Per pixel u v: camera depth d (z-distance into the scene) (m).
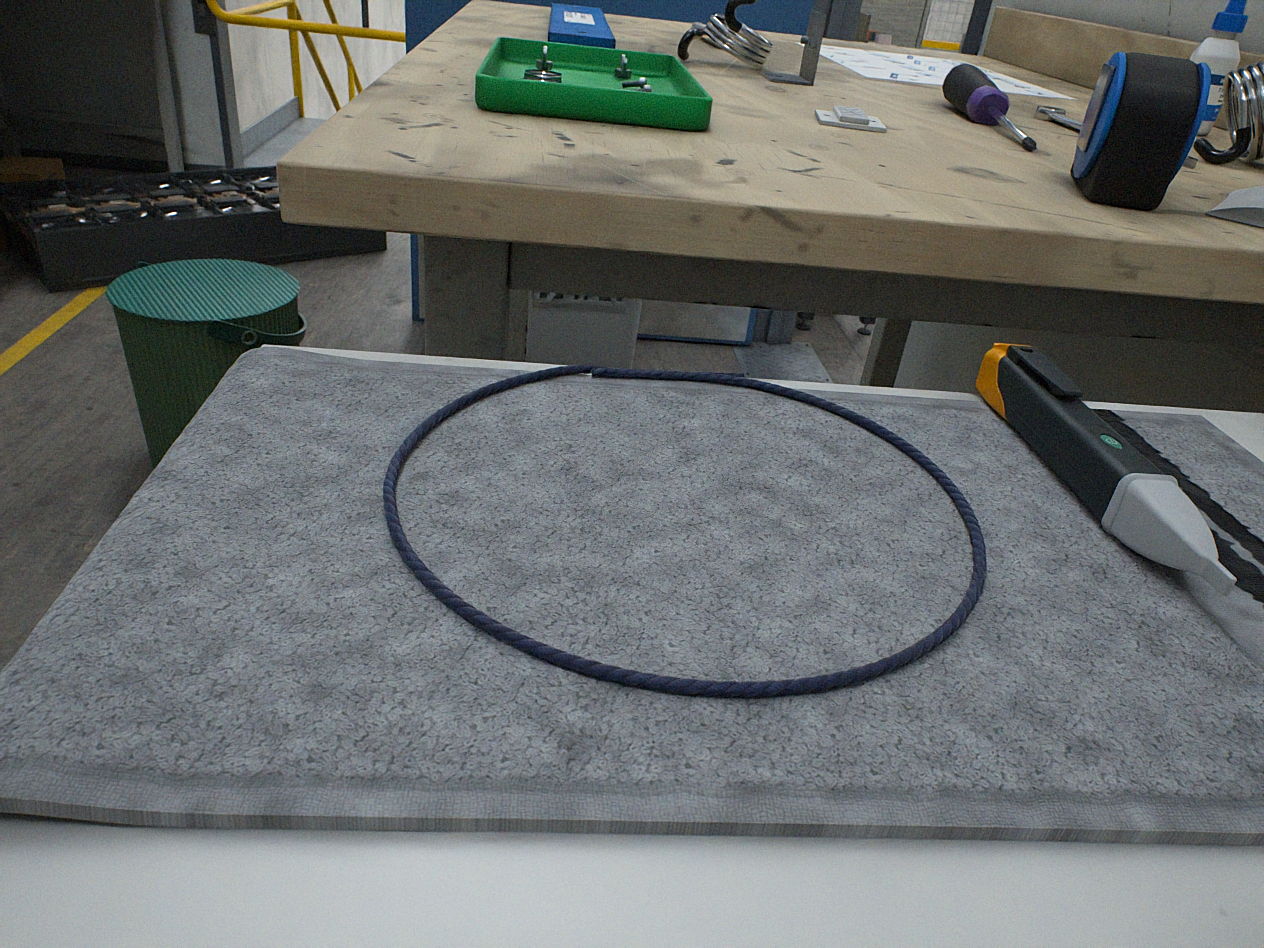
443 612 0.221
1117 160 0.434
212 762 0.176
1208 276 0.405
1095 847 0.186
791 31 2.118
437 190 0.363
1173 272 0.403
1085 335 0.998
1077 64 1.000
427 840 0.171
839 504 0.284
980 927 0.167
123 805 0.164
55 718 0.177
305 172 0.357
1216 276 0.405
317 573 0.228
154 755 0.175
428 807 0.172
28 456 1.699
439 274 0.432
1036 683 0.221
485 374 0.338
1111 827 0.185
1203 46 0.700
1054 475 0.316
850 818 0.180
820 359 2.521
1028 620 0.243
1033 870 0.179
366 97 0.489
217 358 1.540
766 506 0.279
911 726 0.204
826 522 0.274
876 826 0.180
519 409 0.317
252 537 0.236
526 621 0.221
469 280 0.435
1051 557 0.271
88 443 1.759
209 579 0.220
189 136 3.352
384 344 2.301
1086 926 0.170
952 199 0.423
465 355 0.455
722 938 0.160
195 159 3.396
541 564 0.241
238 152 3.460
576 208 0.371
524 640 0.210
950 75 0.703
